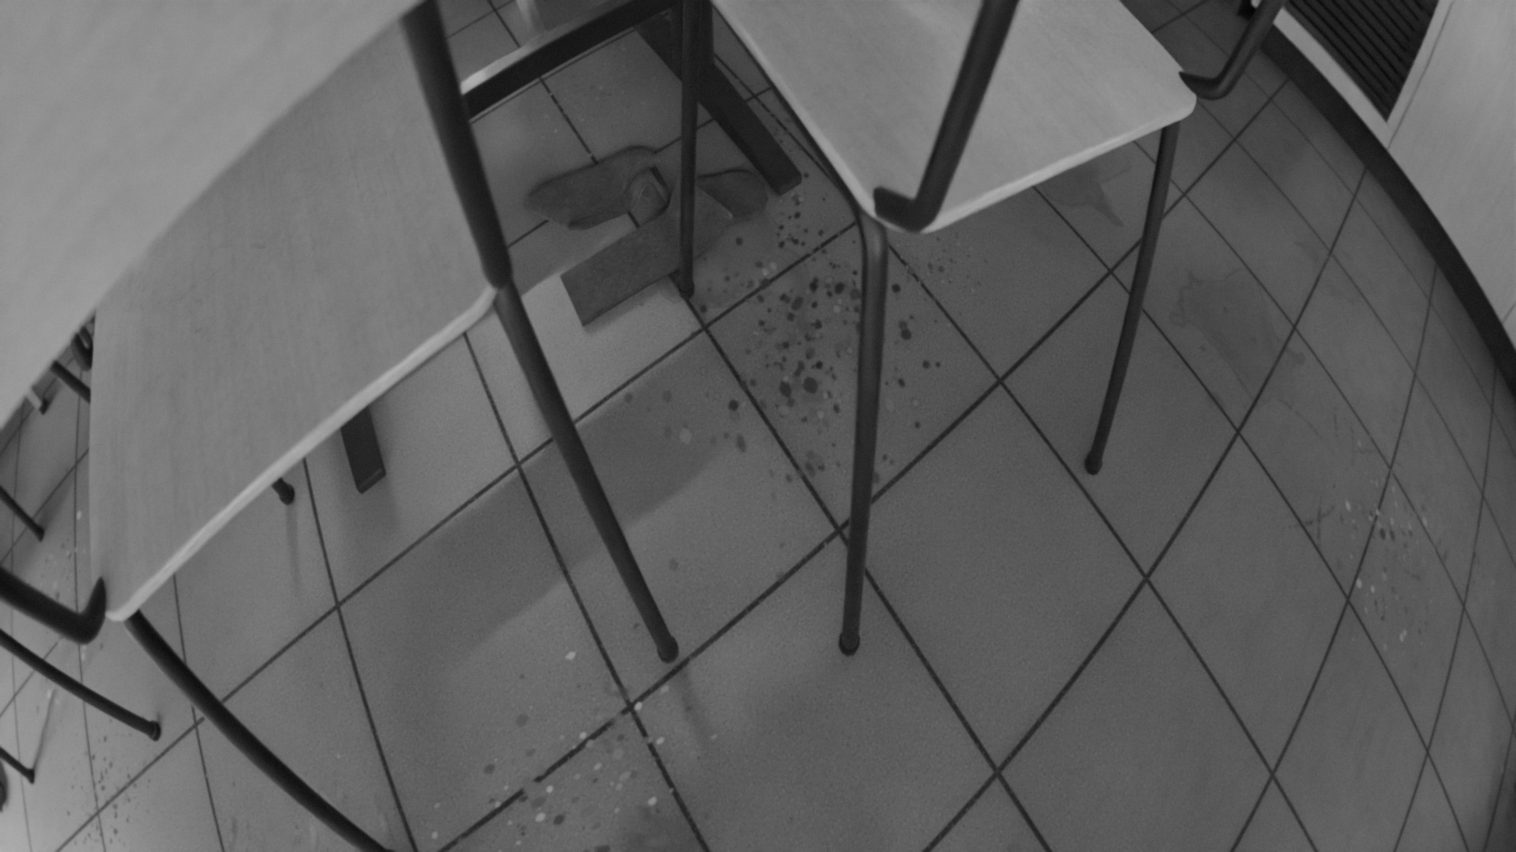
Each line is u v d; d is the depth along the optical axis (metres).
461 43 1.291
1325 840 0.595
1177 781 0.664
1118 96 0.487
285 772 0.477
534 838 0.660
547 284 0.988
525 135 1.141
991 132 0.457
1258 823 0.625
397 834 0.649
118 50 0.119
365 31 0.199
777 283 0.984
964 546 0.808
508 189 1.081
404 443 0.872
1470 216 0.896
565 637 0.761
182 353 0.382
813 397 0.899
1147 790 0.664
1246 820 0.629
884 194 0.417
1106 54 0.514
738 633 0.765
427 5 0.224
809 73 0.483
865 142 0.449
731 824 0.673
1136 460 0.855
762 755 0.705
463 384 0.913
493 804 0.674
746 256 1.006
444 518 0.824
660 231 1.020
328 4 0.178
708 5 1.050
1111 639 0.748
